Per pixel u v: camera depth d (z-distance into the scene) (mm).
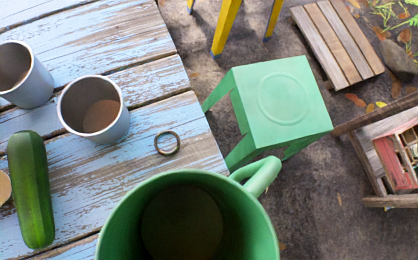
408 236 1078
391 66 1292
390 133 919
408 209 1116
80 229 301
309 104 701
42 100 326
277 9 1052
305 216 1052
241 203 185
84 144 330
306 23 1258
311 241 1025
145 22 391
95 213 308
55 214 301
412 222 1100
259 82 701
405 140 925
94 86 304
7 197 286
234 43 1243
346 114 1211
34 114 332
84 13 384
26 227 256
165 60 377
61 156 322
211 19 1267
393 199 916
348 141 1173
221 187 197
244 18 1293
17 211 262
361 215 1081
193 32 1233
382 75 1310
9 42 283
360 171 1138
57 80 349
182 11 1260
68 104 289
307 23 1259
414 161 905
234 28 1268
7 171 307
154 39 385
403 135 995
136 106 355
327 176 1112
